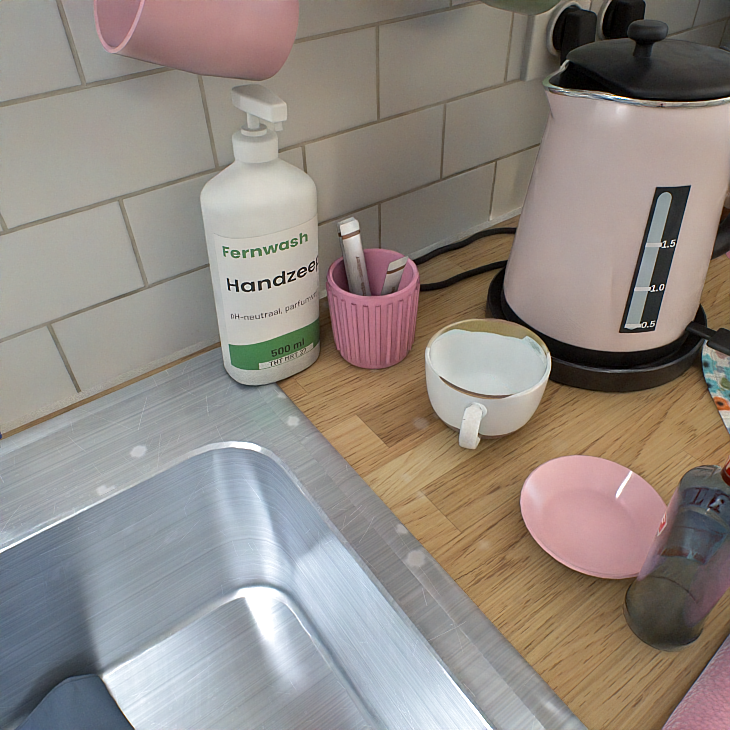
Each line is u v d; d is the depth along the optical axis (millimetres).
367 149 539
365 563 381
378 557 383
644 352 477
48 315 451
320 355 533
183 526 481
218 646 518
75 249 437
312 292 477
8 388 462
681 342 495
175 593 512
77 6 362
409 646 361
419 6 495
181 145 442
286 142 490
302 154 504
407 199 599
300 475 433
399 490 424
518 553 385
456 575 375
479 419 391
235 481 480
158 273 485
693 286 458
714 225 437
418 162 582
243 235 415
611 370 474
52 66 371
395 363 518
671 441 449
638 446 447
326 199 542
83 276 450
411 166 579
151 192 447
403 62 514
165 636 525
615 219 419
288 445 454
